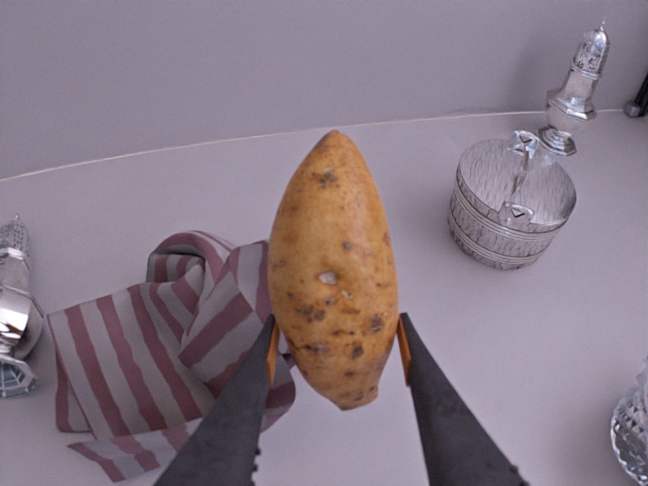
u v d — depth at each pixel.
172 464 0.124
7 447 0.287
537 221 0.371
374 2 0.440
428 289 0.407
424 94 0.544
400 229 0.450
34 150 0.457
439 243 0.442
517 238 0.385
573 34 0.519
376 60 0.493
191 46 0.428
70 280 0.389
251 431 0.141
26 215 0.436
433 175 0.504
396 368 0.357
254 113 0.507
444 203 0.477
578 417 0.332
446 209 0.471
